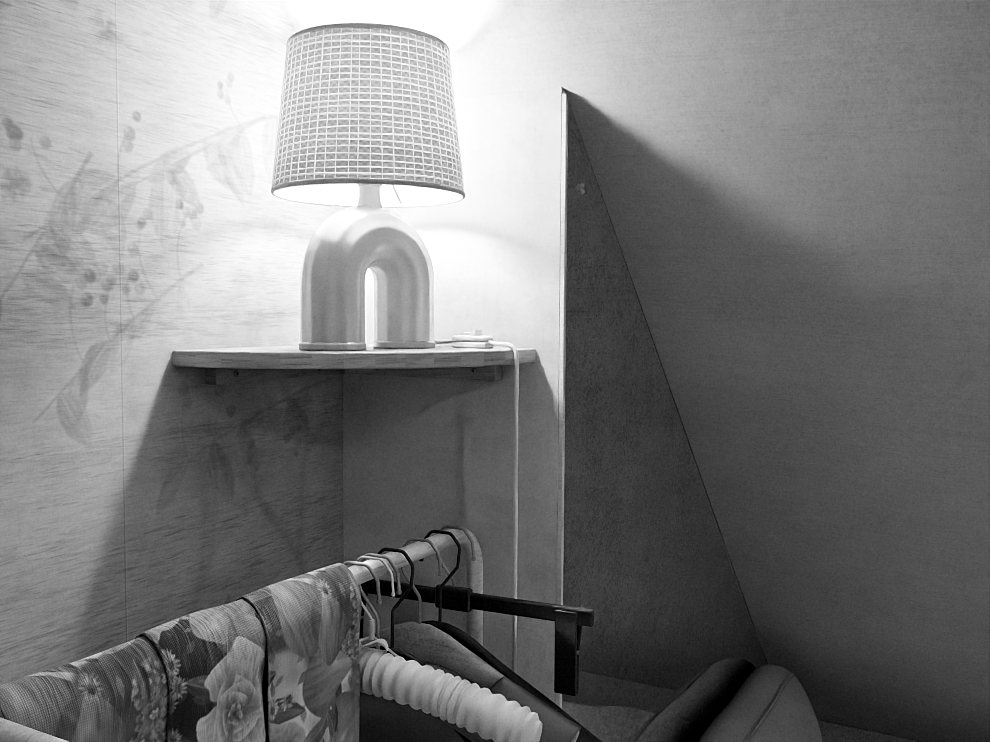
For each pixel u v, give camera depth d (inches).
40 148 34.60
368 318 49.77
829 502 62.79
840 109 39.62
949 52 36.11
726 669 73.09
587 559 47.75
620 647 52.36
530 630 45.85
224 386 43.14
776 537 68.67
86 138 36.30
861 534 64.48
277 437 46.40
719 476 64.92
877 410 53.84
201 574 42.29
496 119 45.40
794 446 59.25
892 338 48.99
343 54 38.45
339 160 38.19
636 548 54.11
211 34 41.73
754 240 46.98
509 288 45.50
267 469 45.84
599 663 49.67
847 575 69.43
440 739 38.64
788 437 58.73
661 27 39.50
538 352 44.89
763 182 43.98
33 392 34.68
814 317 49.74
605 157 46.09
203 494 42.23
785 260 47.31
